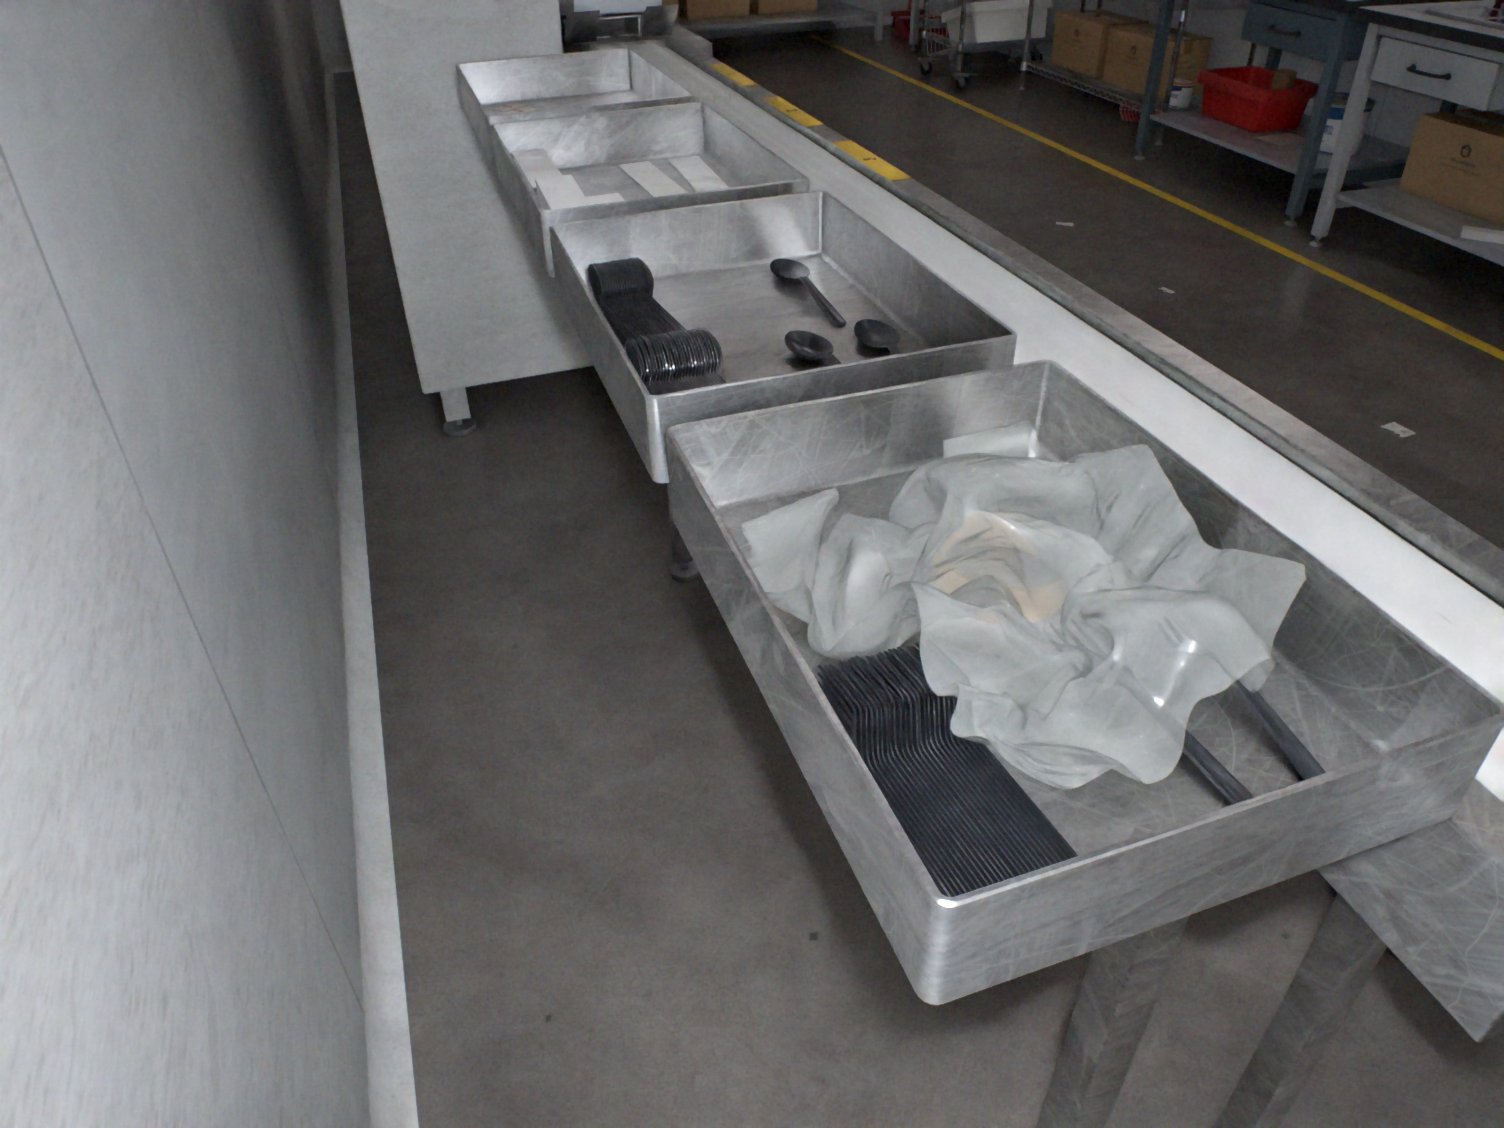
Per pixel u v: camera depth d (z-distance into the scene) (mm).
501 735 1748
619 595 2049
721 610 615
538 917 1460
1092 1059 821
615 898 1484
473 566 2135
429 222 2238
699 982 1376
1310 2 3387
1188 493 624
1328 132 3752
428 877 1517
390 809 1622
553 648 1925
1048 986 1360
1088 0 5518
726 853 1545
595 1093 1257
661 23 2243
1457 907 505
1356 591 519
